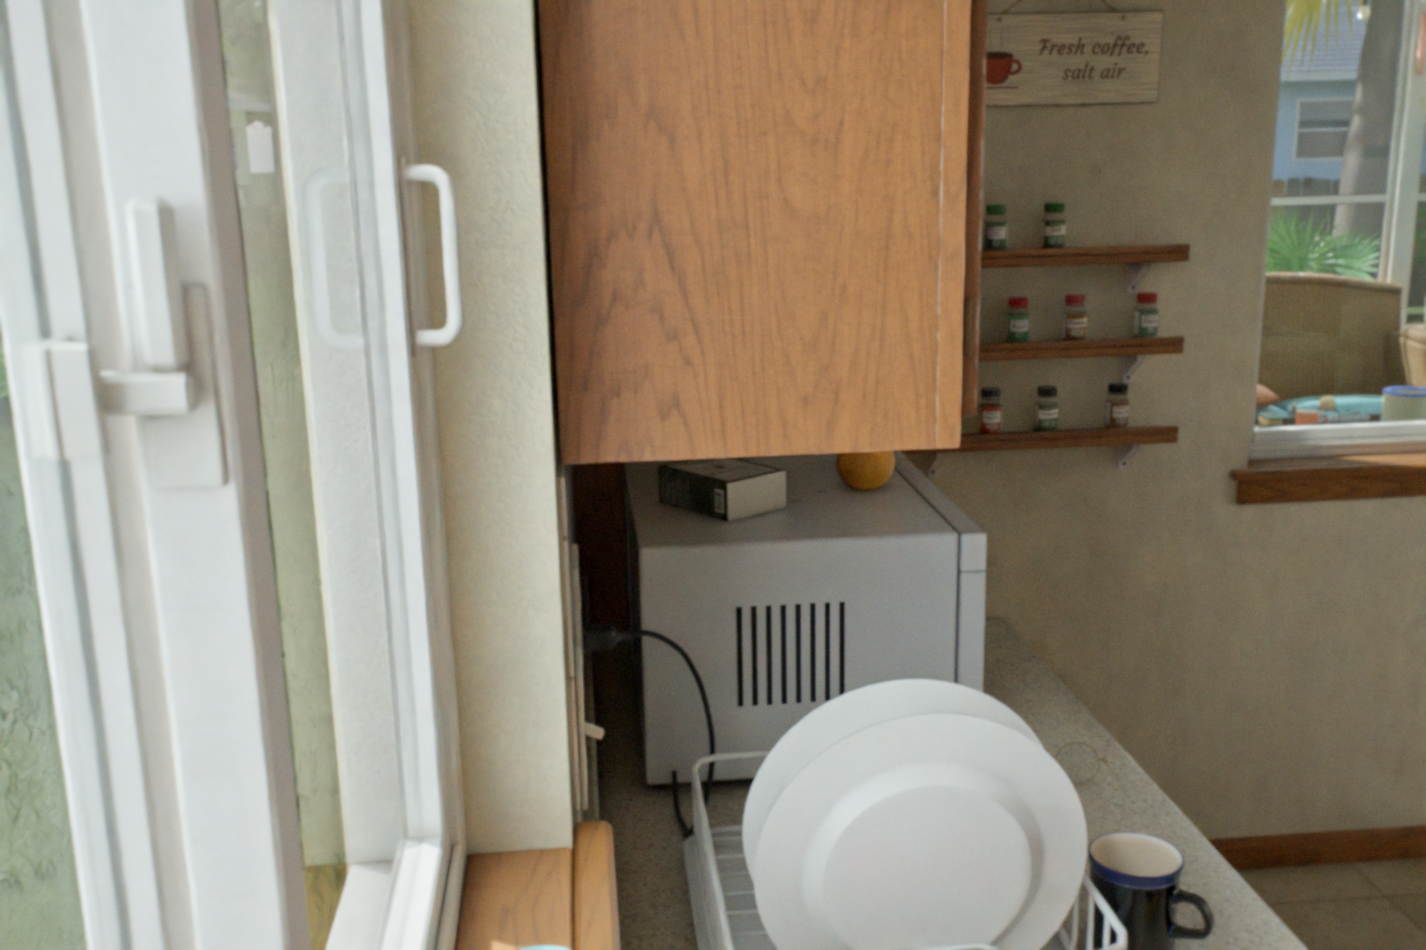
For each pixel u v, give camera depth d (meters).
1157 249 2.723
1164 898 1.198
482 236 0.914
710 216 1.005
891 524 1.548
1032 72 2.688
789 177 1.004
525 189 0.910
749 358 1.032
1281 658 3.053
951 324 1.042
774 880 1.068
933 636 1.537
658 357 1.025
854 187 1.011
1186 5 2.703
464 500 0.954
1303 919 2.956
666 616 1.500
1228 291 2.846
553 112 0.978
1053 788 1.067
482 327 0.928
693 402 1.036
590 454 1.037
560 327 1.013
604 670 1.916
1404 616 3.059
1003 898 1.075
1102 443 2.805
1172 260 2.731
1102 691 3.029
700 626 1.507
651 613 1.498
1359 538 3.004
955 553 1.517
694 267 1.013
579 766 1.101
